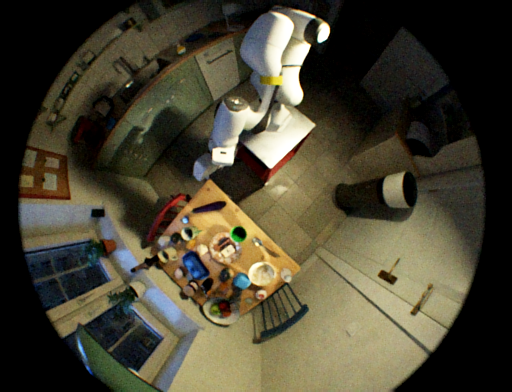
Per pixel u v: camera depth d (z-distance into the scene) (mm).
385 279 529
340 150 1525
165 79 775
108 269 610
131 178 1314
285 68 367
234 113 325
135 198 1164
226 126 353
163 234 836
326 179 1529
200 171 453
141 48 509
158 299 671
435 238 320
